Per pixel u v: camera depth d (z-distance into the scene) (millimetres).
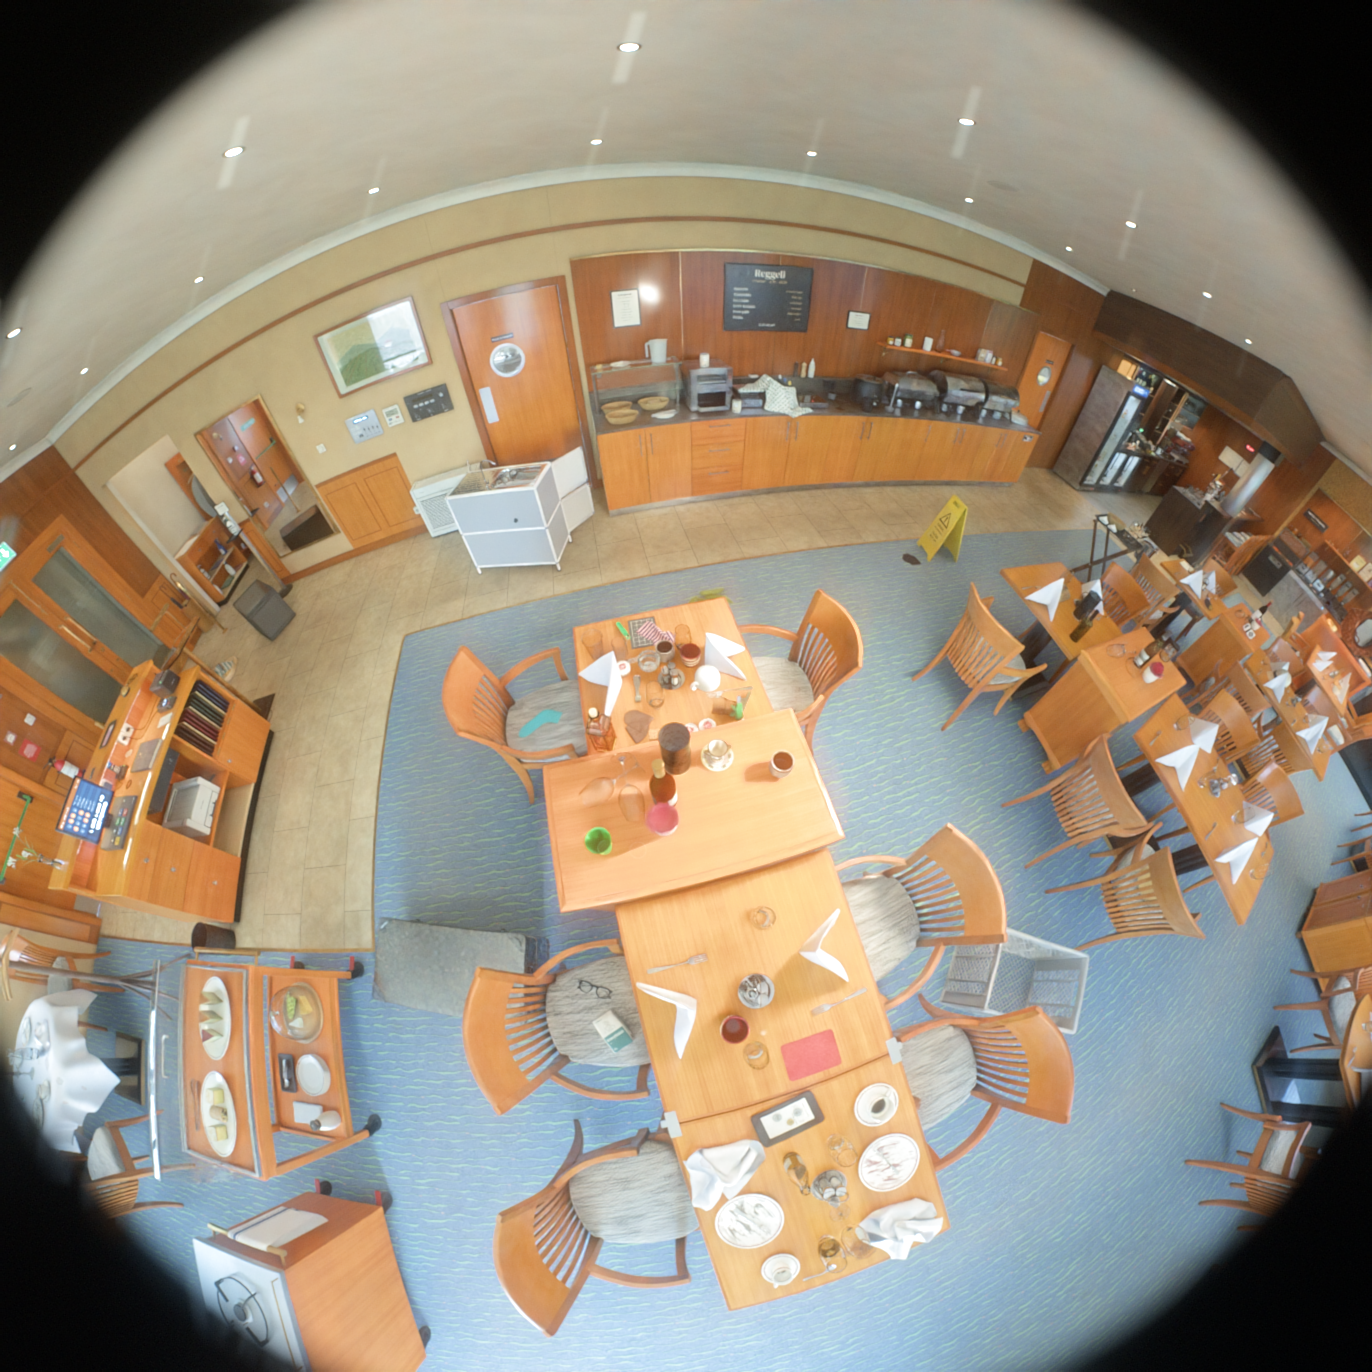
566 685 2094
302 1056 1082
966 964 1542
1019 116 434
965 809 2132
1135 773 1769
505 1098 817
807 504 3858
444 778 2313
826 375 3520
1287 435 1741
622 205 1954
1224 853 1063
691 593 3138
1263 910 1291
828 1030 1019
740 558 3367
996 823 2064
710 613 1996
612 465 3285
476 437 3261
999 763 2281
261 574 3813
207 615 2978
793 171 1798
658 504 3799
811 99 712
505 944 1511
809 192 1998
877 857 1429
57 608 1327
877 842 2068
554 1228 682
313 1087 1012
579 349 2889
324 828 2079
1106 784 1334
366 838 2067
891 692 2608
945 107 546
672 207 2032
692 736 1508
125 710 1286
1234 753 1413
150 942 1366
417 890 1919
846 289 2762
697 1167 767
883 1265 766
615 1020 1208
